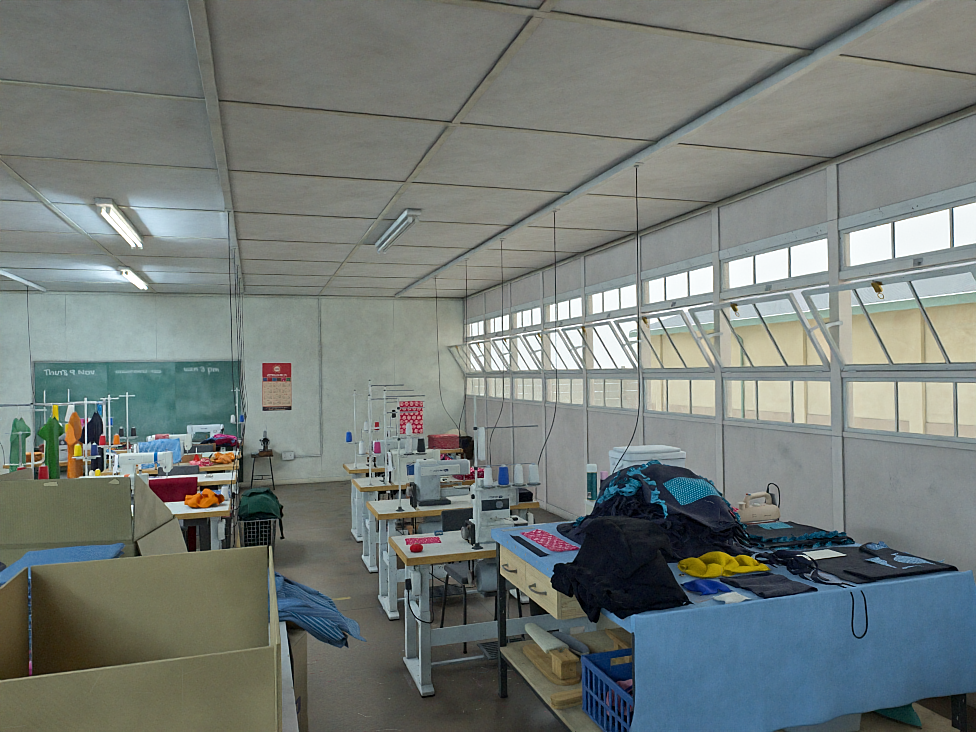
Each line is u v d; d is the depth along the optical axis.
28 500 2.433
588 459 7.816
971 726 3.436
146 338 10.845
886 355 4.037
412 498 5.315
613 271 7.215
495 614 4.995
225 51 2.855
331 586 5.881
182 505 5.473
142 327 10.830
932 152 3.813
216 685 0.619
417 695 3.865
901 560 3.037
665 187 5.104
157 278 9.353
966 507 3.657
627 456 4.300
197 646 0.981
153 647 0.964
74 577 0.936
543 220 6.153
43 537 2.444
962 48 2.938
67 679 0.584
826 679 2.640
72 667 0.934
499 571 3.818
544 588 3.219
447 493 5.392
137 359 10.803
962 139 3.651
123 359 10.745
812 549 3.276
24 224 5.971
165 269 8.586
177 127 3.714
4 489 2.425
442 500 5.332
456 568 4.676
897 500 4.051
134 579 0.958
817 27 2.735
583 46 2.863
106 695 0.592
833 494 4.479
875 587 2.716
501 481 4.013
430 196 5.252
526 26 2.673
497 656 4.188
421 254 7.808
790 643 2.602
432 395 12.191
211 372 11.102
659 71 3.115
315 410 11.595
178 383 10.955
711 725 2.496
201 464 7.835
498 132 3.874
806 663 2.614
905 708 2.925
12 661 0.856
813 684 2.615
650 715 2.417
